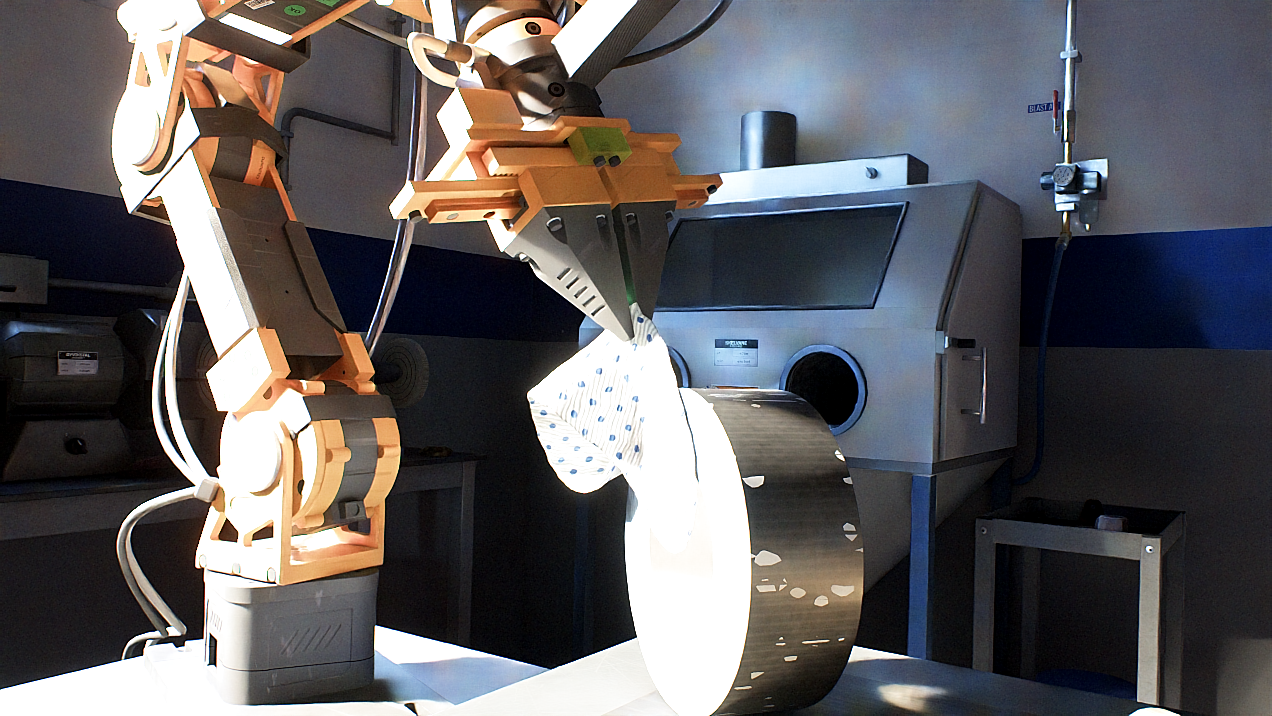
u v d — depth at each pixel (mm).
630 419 474
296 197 2352
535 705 444
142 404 1795
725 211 2232
